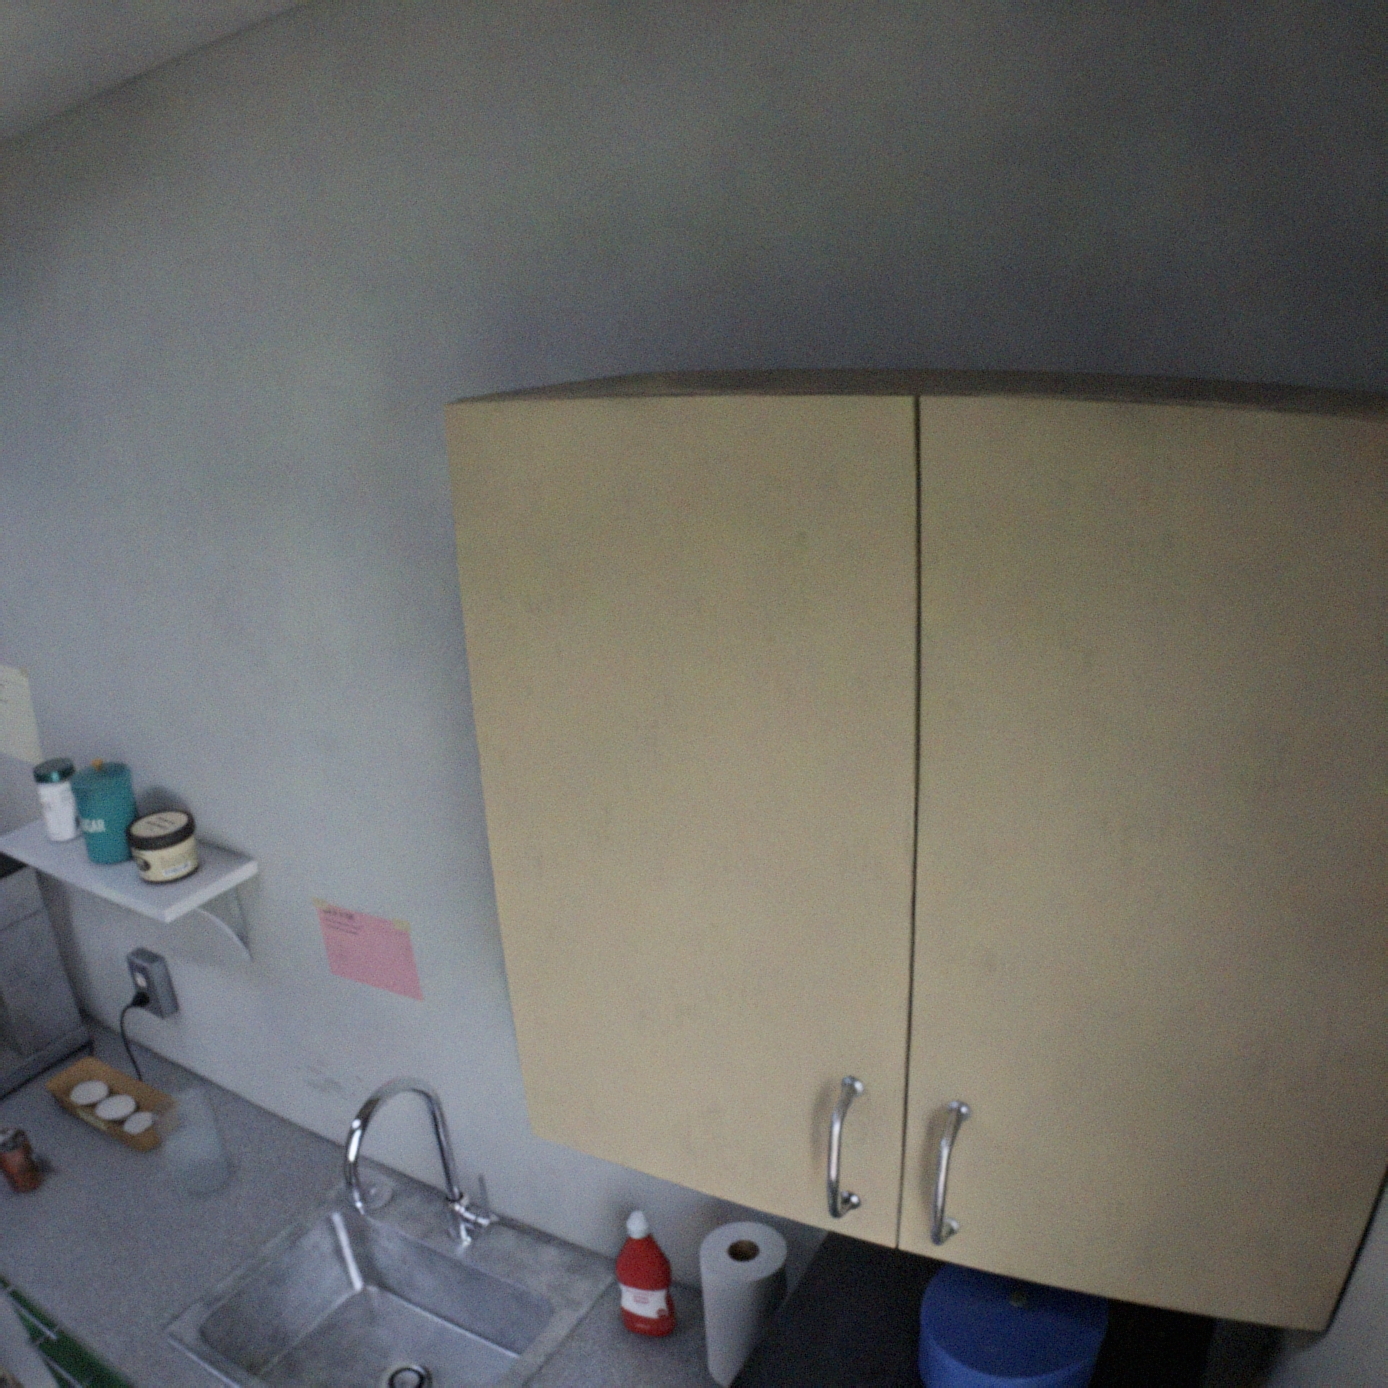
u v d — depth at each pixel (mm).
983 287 1009
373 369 1369
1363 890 686
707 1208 1544
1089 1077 825
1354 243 837
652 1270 1467
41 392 1732
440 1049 1705
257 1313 1601
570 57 1120
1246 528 661
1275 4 794
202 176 1415
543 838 1005
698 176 1101
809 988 921
